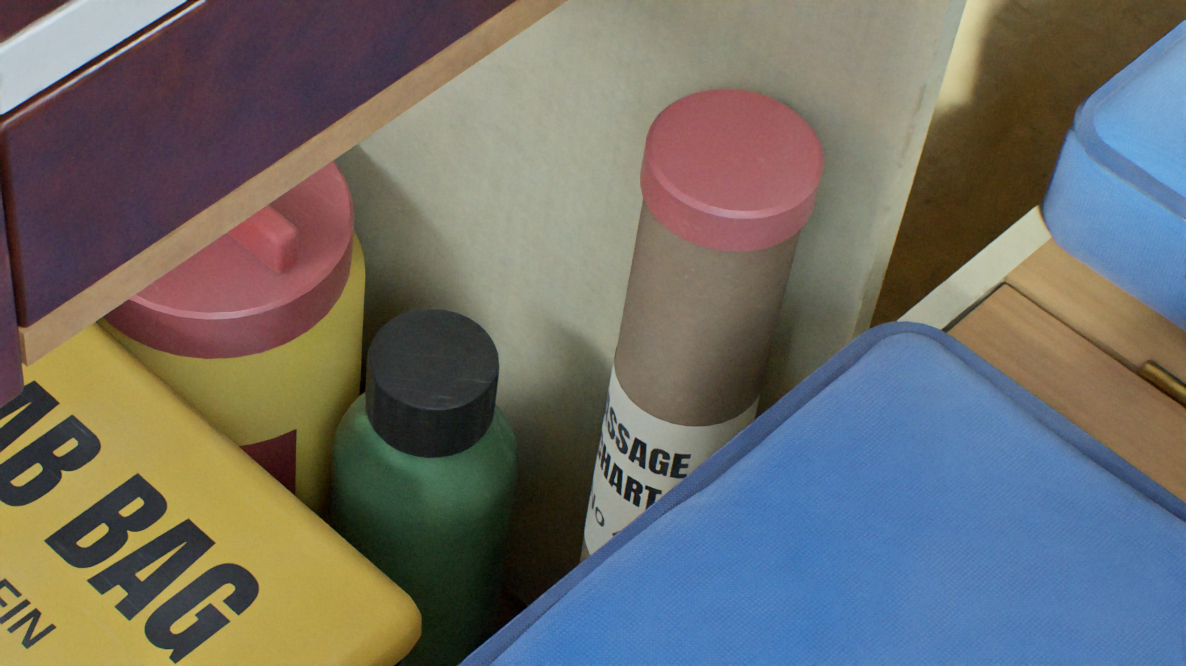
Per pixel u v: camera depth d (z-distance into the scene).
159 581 1.025
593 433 1.218
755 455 0.867
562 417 1.231
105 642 1.006
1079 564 0.838
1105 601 0.830
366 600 1.023
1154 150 0.954
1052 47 1.268
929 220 1.306
